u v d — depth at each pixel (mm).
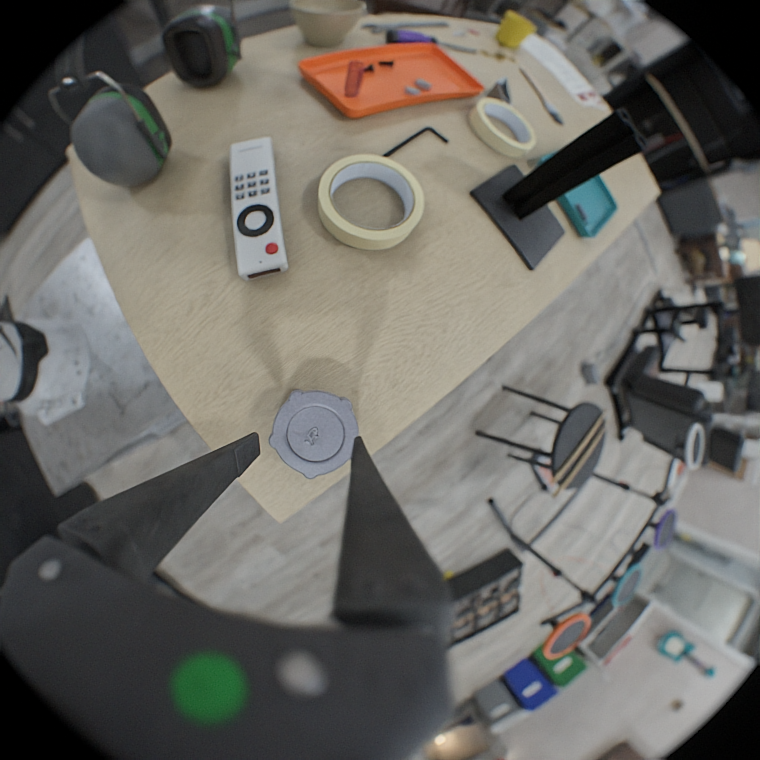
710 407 2140
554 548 1399
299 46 171
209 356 205
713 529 1264
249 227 182
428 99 214
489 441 1152
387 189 227
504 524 1202
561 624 512
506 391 1150
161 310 188
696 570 2132
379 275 234
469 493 1154
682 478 2017
